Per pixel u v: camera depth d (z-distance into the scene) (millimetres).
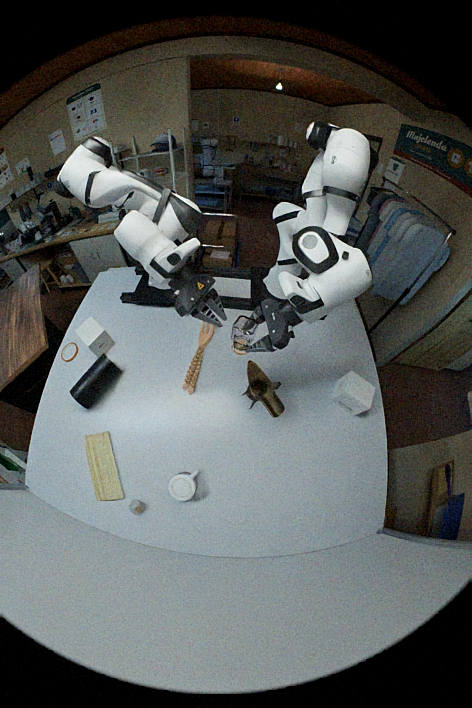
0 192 969
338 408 656
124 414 643
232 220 3003
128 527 456
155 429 624
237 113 1944
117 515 473
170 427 629
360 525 432
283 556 410
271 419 645
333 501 496
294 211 525
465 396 1462
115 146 1034
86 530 395
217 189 3338
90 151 277
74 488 498
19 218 1488
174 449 595
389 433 1389
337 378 713
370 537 387
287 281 340
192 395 683
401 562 165
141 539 439
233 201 3500
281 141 2316
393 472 1089
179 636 85
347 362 747
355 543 384
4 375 684
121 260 1689
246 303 827
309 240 320
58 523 354
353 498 491
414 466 883
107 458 559
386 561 207
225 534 463
